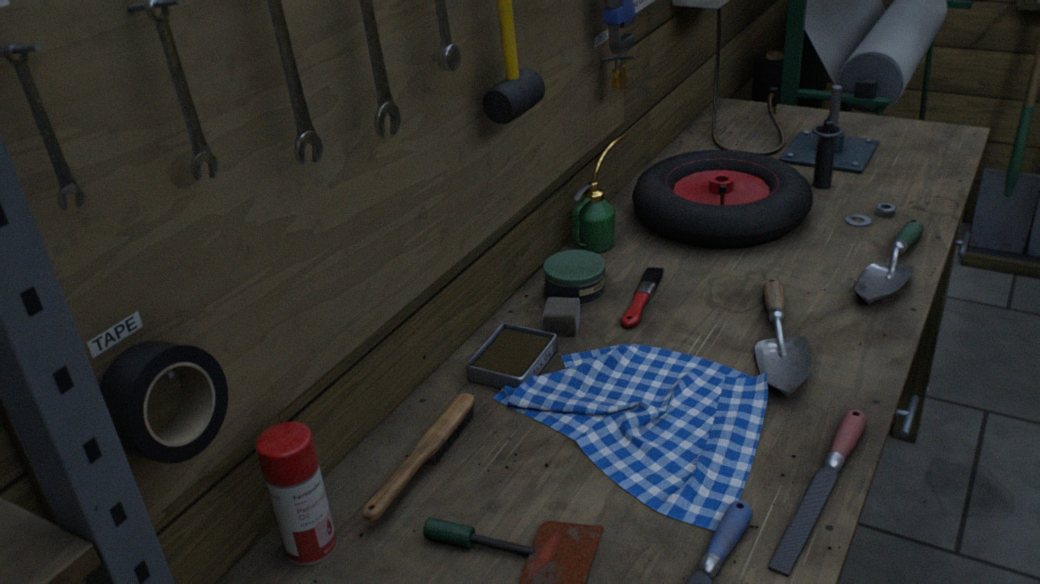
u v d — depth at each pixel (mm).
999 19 3219
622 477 1218
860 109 2399
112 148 843
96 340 871
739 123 2258
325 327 1168
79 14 787
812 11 2435
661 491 1191
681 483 1201
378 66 1080
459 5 1279
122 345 899
